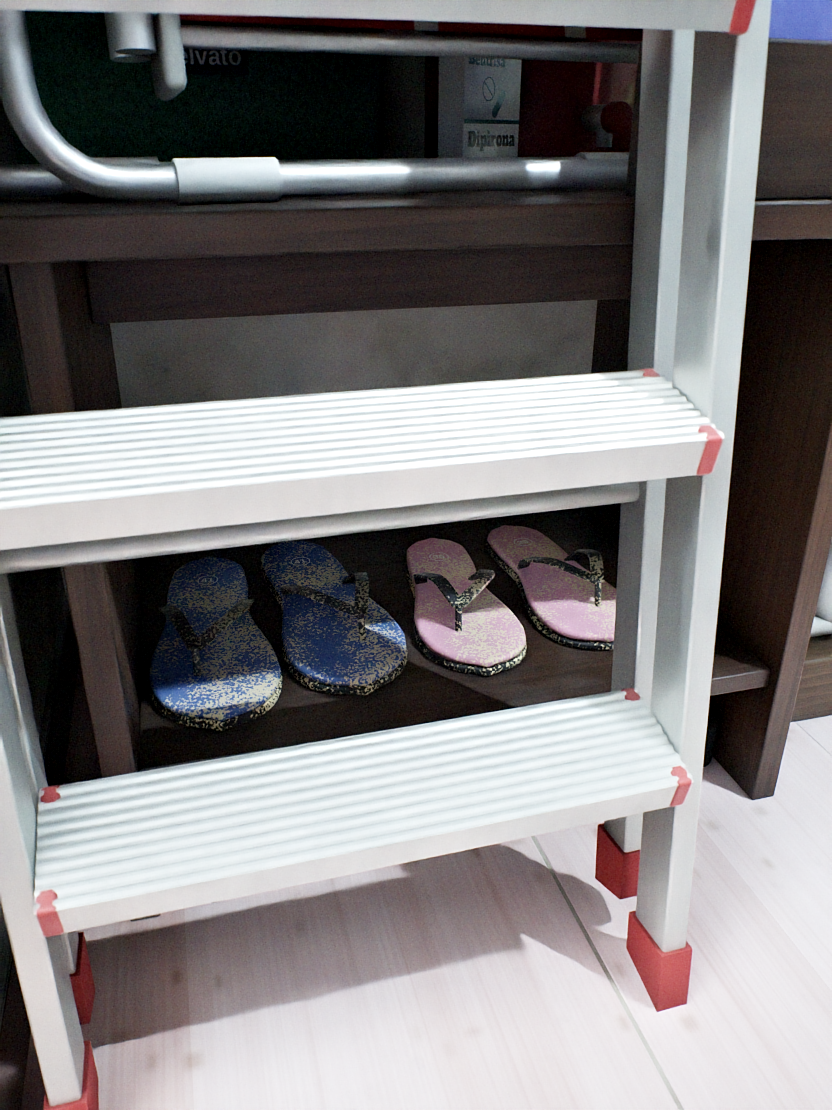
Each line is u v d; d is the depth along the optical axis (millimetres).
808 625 745
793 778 851
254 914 703
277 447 434
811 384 682
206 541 503
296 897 719
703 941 679
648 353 539
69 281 565
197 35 497
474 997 635
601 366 1018
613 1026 614
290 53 679
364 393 482
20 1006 586
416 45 544
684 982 621
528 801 524
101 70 653
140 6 345
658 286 520
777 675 764
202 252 485
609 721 577
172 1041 603
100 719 612
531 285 760
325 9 363
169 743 678
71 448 422
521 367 1064
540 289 763
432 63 775
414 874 742
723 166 447
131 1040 604
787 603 740
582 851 765
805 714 929
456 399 483
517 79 703
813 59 530
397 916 702
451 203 525
